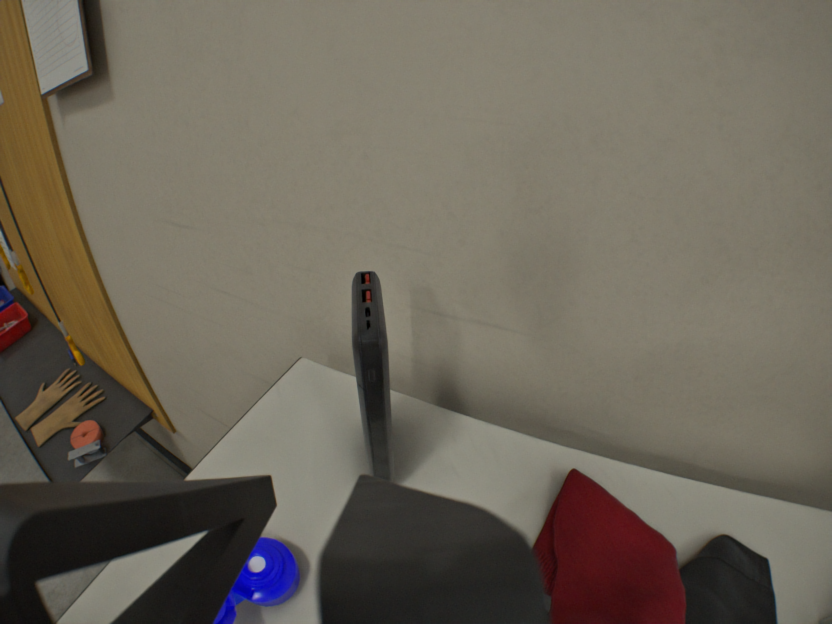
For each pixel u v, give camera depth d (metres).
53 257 0.738
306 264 0.357
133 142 0.377
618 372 0.278
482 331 0.313
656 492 0.243
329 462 0.273
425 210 0.277
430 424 0.304
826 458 0.217
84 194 0.506
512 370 0.322
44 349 1.048
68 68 0.322
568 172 0.220
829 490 0.228
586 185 0.219
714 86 0.152
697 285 0.216
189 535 0.062
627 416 0.295
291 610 0.183
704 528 0.212
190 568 0.066
